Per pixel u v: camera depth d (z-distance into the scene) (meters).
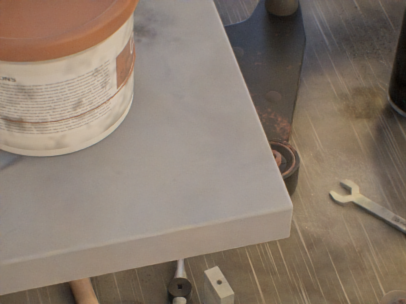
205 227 0.489
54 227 0.484
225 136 0.521
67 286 1.243
